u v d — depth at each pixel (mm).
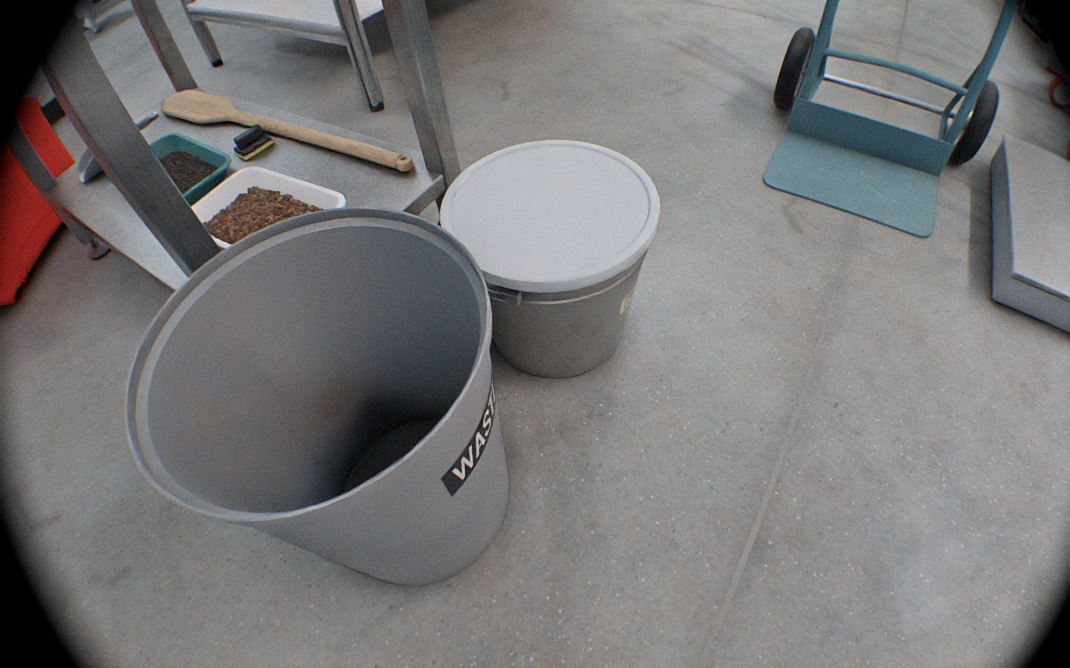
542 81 1376
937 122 1196
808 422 725
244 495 450
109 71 1785
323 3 1275
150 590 617
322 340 577
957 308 834
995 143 1140
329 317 562
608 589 607
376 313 579
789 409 740
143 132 985
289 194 775
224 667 562
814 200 1015
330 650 575
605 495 679
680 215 1010
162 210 445
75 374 849
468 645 576
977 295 849
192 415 427
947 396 734
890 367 772
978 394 731
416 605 606
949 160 1096
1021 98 1290
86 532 666
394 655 571
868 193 1019
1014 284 787
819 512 646
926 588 575
